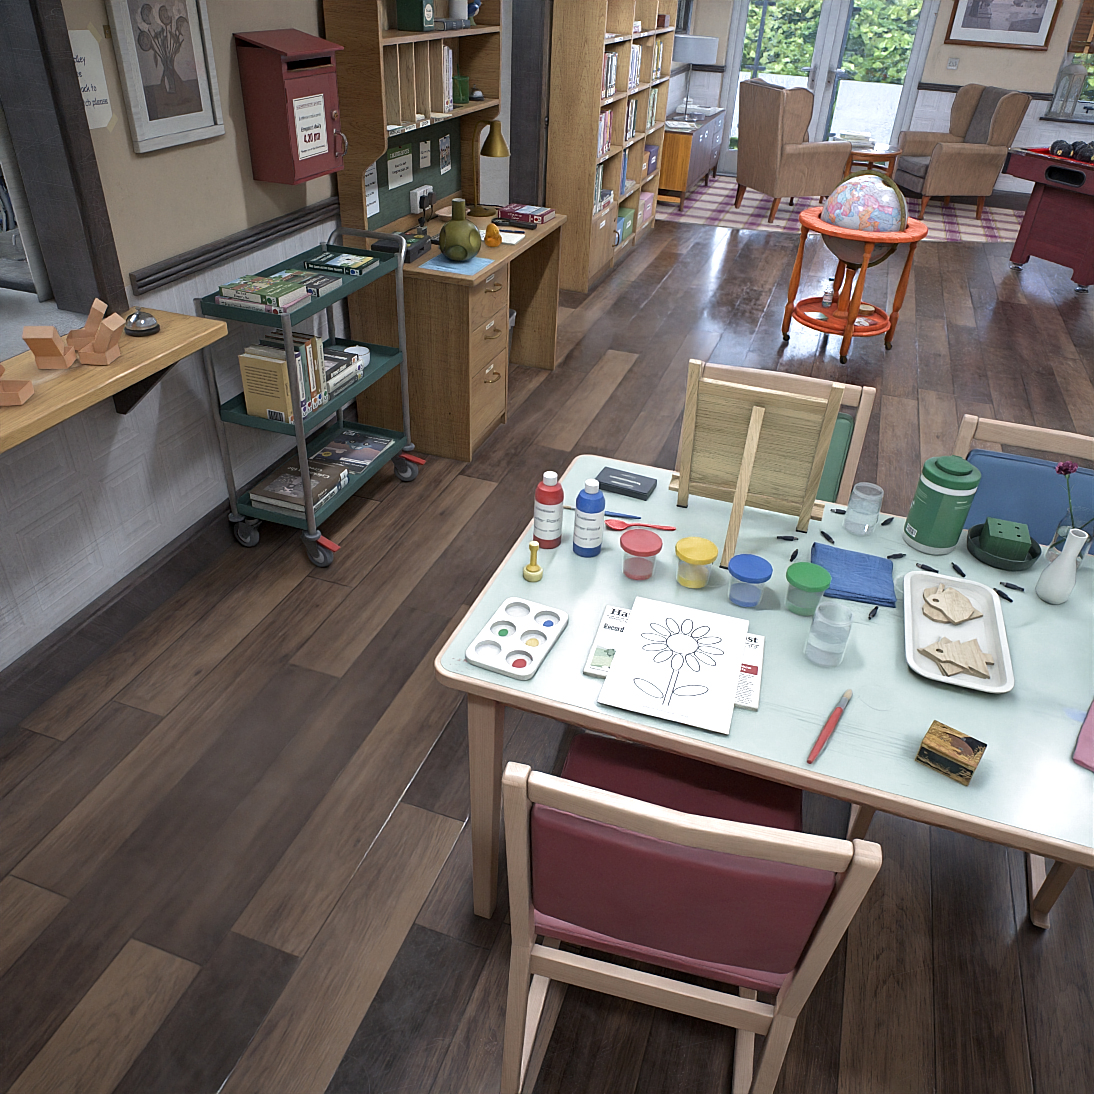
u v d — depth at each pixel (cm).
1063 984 181.9
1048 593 167.3
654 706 139.2
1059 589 165.8
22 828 202.7
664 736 135.5
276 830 205.5
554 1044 167.5
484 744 158.3
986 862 206.6
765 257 638.7
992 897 198.7
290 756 224.5
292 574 289.8
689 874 105.3
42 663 233.0
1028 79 761.2
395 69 300.7
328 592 282.6
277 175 270.7
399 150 348.7
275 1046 164.9
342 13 283.4
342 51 289.8
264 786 216.1
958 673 149.6
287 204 293.8
